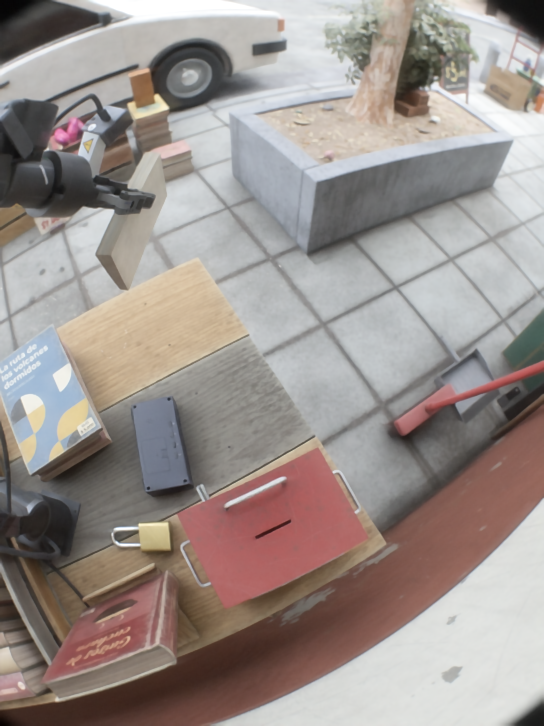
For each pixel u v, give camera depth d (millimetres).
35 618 395
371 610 522
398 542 913
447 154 1561
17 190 285
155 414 591
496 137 1655
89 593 505
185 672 655
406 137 1569
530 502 473
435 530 769
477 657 221
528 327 1320
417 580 528
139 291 733
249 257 1740
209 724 336
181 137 2194
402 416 1325
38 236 1845
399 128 1593
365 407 1450
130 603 425
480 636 252
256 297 1649
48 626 465
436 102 1817
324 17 3966
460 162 1671
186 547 545
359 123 1586
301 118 1597
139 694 572
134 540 546
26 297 1670
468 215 1922
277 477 464
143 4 2015
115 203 380
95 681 267
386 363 1525
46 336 590
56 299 1659
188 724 347
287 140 1478
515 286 1715
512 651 192
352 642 429
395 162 1457
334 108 1661
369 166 1414
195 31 1795
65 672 270
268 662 515
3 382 558
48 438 521
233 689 443
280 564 421
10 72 1370
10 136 240
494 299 1673
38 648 394
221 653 717
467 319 1619
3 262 1778
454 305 1649
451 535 642
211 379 658
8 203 291
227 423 627
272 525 440
